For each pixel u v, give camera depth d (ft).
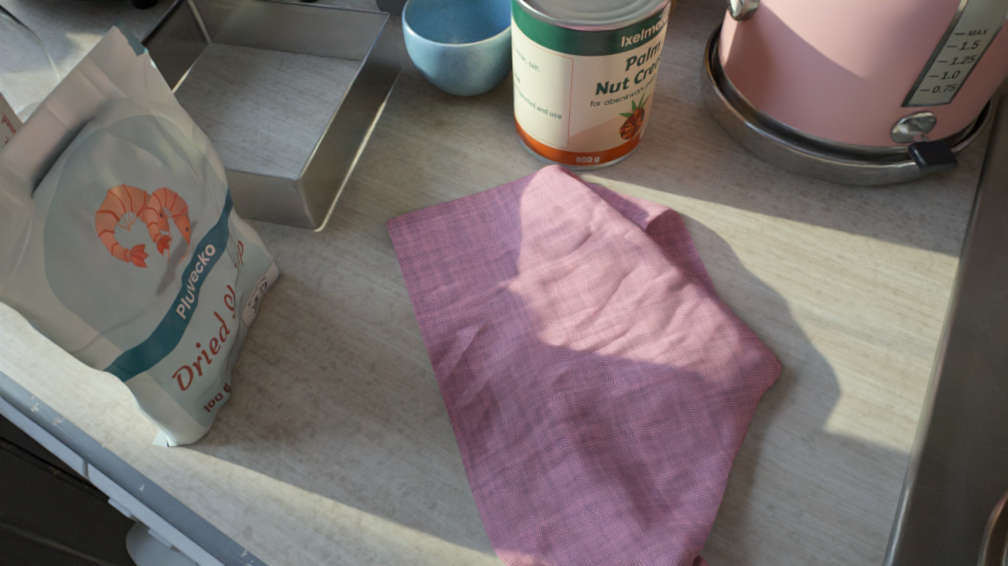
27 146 0.801
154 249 0.973
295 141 1.613
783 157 1.450
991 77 1.260
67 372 1.268
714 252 1.366
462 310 1.302
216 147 1.612
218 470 1.143
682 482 1.069
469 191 1.493
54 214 0.815
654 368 1.147
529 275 1.314
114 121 0.899
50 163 0.827
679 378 1.133
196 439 1.160
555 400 1.125
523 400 1.150
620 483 1.045
